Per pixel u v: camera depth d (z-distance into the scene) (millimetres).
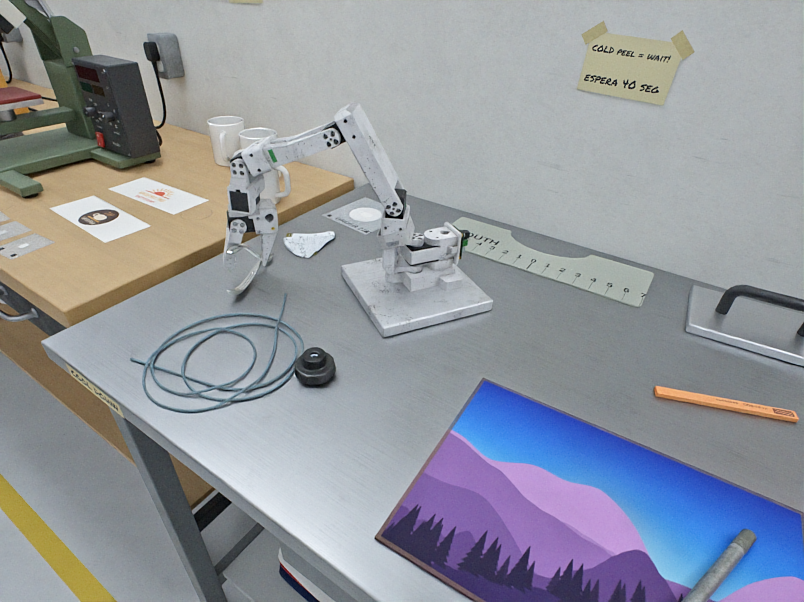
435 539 415
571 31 725
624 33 689
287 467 474
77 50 1063
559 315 695
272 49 1066
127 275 744
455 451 491
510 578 391
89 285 718
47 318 867
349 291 727
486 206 950
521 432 513
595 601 379
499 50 797
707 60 651
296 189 1039
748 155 676
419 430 516
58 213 909
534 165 856
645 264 829
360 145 584
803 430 534
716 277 775
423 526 424
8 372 1767
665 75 685
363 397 552
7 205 931
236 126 1093
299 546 420
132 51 1352
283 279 748
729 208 719
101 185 1024
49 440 1529
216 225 890
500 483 462
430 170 984
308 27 985
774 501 456
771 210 691
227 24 1105
